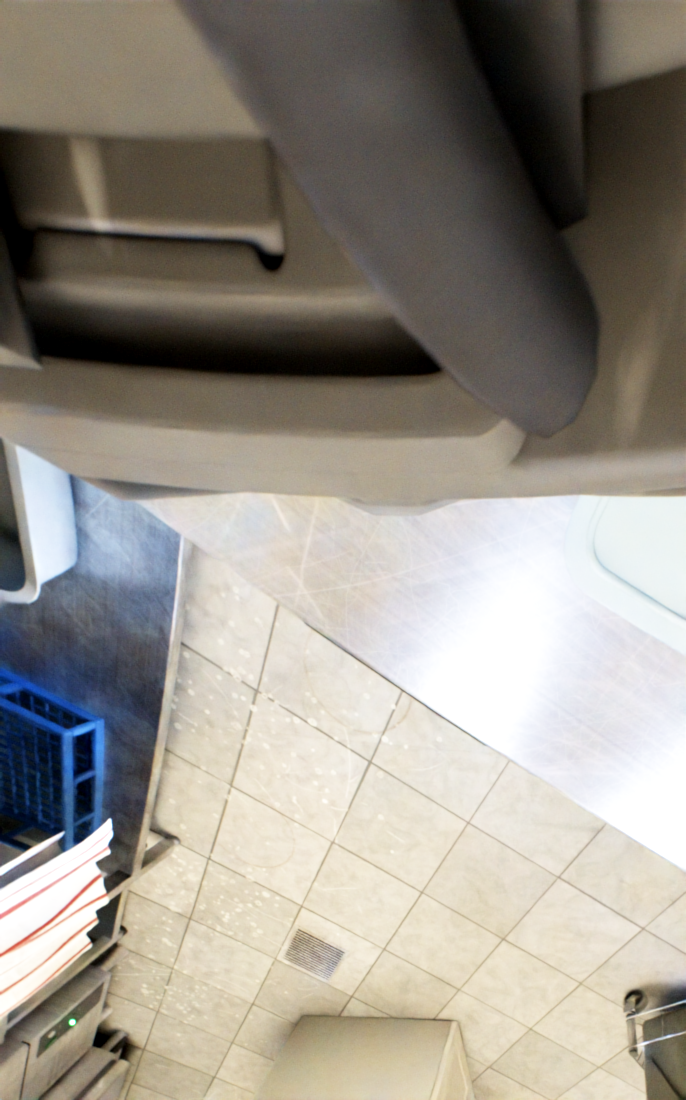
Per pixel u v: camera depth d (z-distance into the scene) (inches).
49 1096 81.06
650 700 12.50
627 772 13.58
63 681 46.37
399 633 12.60
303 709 52.29
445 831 57.63
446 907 64.14
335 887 65.25
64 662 45.38
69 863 37.69
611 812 14.30
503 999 72.06
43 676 46.46
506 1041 77.21
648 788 13.74
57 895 40.13
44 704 47.42
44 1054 71.09
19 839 60.59
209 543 12.35
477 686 12.97
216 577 47.00
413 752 52.81
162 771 59.53
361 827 59.29
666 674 12.14
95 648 44.18
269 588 12.61
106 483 2.42
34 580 36.83
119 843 55.95
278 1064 74.55
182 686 53.29
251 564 12.40
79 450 2.05
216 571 46.74
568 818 54.08
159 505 12.15
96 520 38.97
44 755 50.71
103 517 38.77
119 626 42.78
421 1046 73.31
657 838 14.53
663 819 14.18
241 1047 89.36
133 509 38.11
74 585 41.72
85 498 38.38
